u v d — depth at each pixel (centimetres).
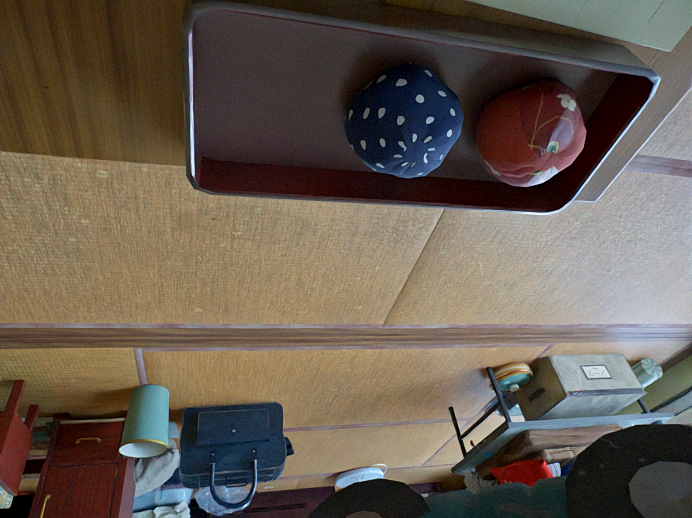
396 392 229.5
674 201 147.9
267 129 25.0
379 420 255.1
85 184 110.9
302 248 139.3
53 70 21.4
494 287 170.5
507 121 23.6
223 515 314.2
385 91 21.6
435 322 183.4
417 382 224.1
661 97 27.6
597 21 23.0
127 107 23.3
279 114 24.4
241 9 17.8
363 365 202.3
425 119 21.5
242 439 199.7
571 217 146.5
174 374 185.2
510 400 255.7
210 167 25.4
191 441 198.5
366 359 198.5
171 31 20.9
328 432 257.8
